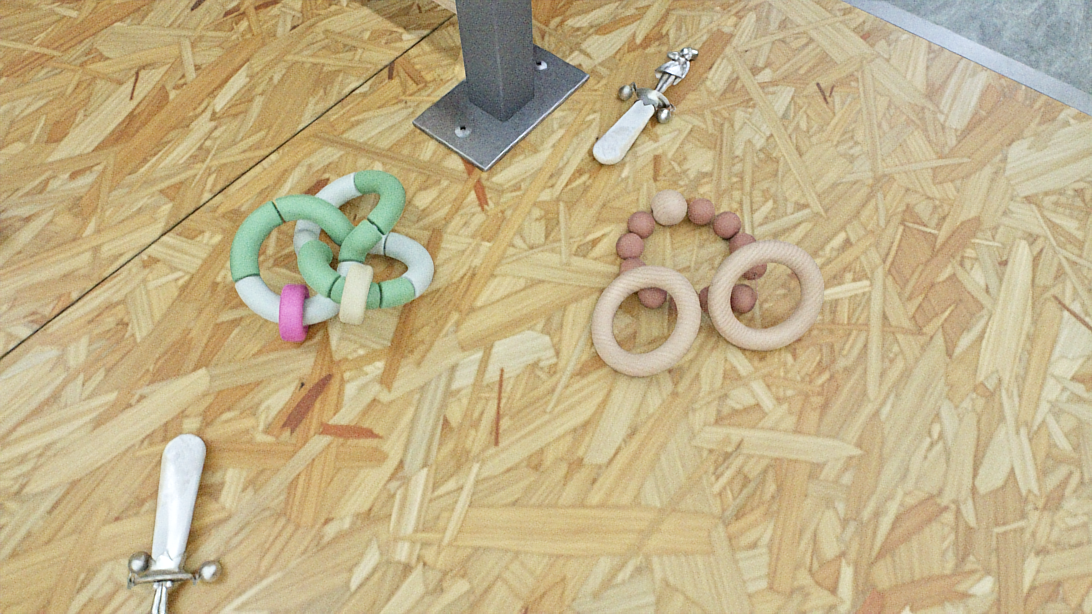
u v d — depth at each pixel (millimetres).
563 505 322
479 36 386
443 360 358
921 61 466
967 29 482
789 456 334
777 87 454
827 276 383
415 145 429
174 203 406
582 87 453
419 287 350
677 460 333
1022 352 361
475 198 409
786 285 381
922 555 312
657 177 417
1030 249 393
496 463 332
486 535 316
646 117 427
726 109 444
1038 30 482
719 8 491
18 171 418
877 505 323
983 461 333
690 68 462
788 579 307
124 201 407
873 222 401
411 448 335
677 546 314
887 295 378
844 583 306
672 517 320
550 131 435
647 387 351
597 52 469
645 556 312
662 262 387
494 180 415
